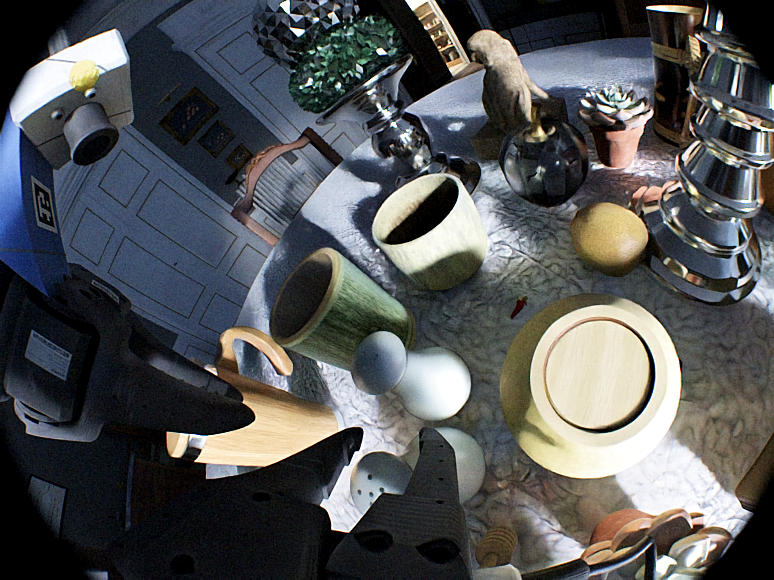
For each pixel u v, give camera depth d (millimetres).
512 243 190
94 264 1256
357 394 203
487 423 131
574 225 130
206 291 2248
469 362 162
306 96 158
